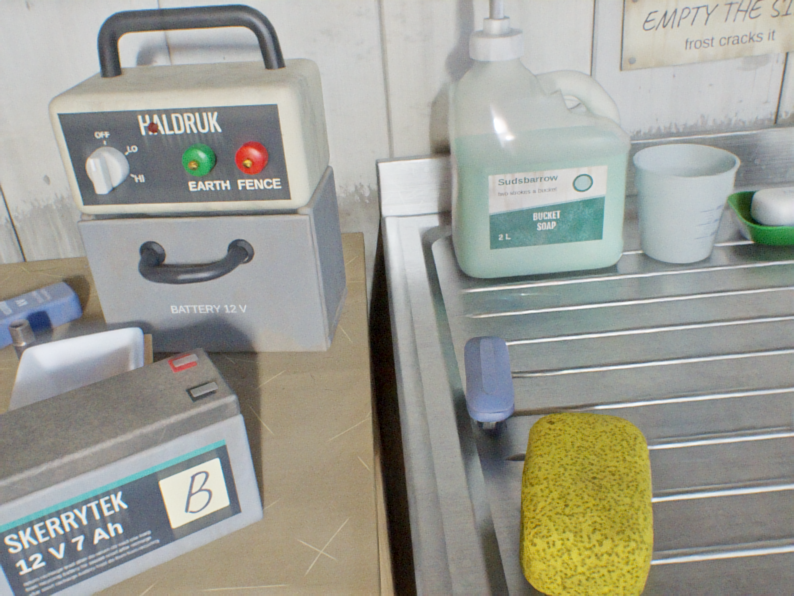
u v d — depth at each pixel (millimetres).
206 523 458
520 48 631
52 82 757
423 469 480
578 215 670
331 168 659
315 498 495
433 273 716
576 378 564
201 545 464
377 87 778
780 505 445
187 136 555
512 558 425
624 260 718
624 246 743
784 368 557
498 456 497
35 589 418
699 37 765
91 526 420
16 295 772
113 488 417
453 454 492
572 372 571
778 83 800
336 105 784
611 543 374
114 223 596
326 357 636
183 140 556
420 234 784
